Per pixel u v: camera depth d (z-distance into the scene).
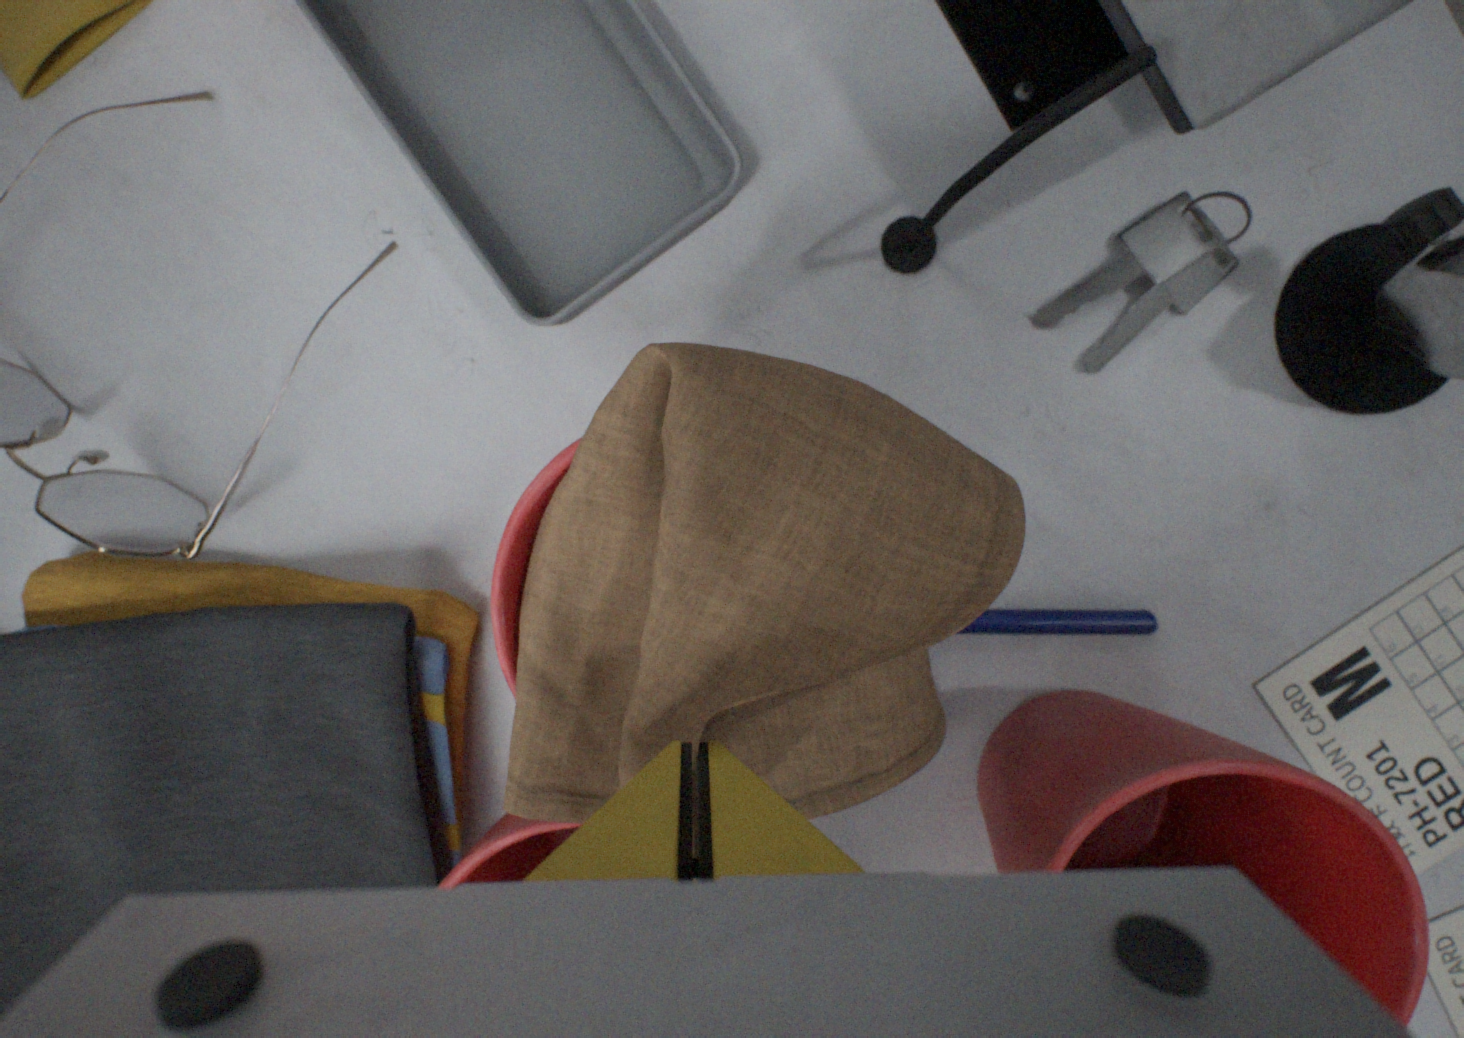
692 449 0.169
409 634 0.257
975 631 0.277
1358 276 0.261
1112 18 0.199
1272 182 0.269
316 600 0.276
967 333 0.277
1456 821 0.284
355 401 0.287
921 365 0.278
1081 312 0.275
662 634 0.187
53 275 0.286
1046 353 0.276
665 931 0.054
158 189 0.282
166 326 0.287
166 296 0.286
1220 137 0.268
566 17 0.268
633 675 0.198
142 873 0.263
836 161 0.273
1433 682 0.280
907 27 0.269
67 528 0.246
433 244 0.281
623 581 0.196
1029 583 0.284
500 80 0.271
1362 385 0.266
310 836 0.263
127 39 0.278
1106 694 0.286
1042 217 0.273
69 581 0.274
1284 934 0.054
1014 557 0.174
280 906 0.057
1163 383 0.276
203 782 0.265
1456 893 0.288
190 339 0.287
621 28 0.265
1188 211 0.271
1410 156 0.267
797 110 0.272
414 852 0.259
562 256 0.275
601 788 0.191
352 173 0.279
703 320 0.280
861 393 0.195
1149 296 0.269
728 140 0.250
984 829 0.292
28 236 0.285
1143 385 0.276
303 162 0.280
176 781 0.264
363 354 0.285
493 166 0.274
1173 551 0.281
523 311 0.257
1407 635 0.279
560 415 0.284
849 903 0.057
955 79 0.270
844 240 0.276
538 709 0.184
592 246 0.275
